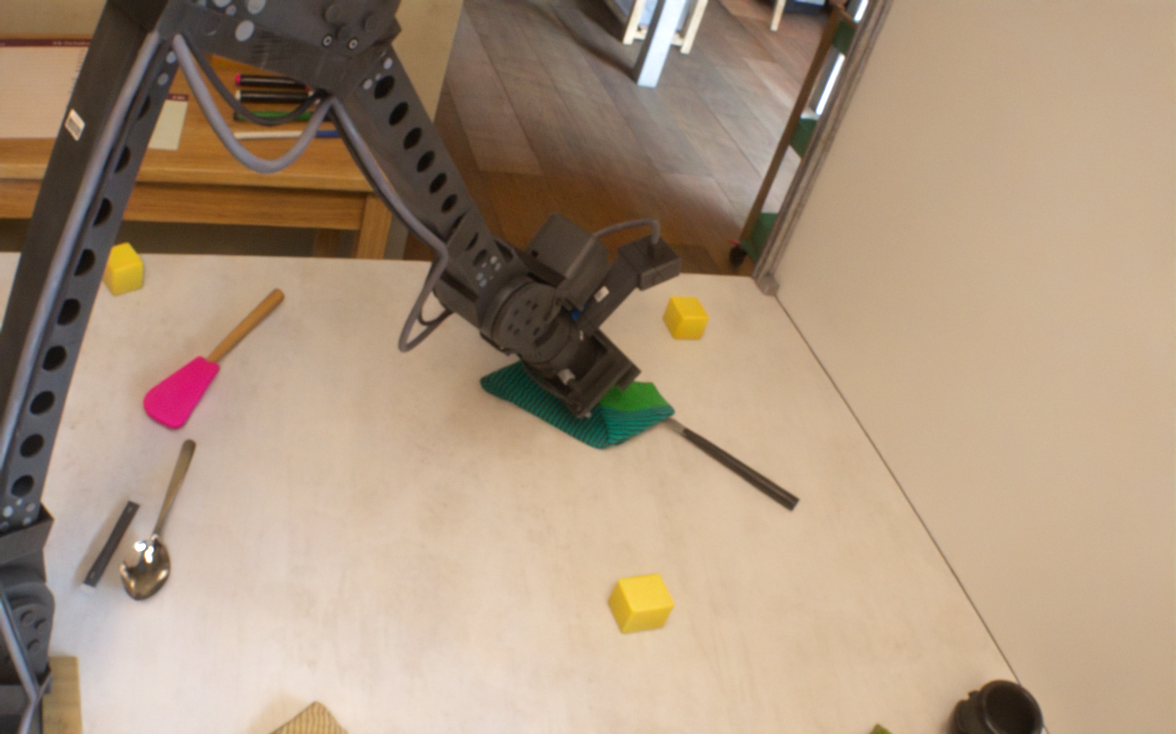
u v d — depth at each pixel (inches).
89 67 16.68
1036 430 36.72
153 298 39.80
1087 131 34.09
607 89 139.68
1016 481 37.60
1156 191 31.34
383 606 32.14
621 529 37.66
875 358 45.64
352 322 42.21
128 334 37.84
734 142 137.87
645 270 37.10
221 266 42.54
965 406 40.33
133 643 28.14
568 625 33.66
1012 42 37.28
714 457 41.74
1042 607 35.98
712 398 45.00
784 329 50.78
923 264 42.68
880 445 45.23
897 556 40.50
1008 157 37.90
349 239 70.54
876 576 39.31
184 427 35.23
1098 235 33.87
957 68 40.29
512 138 121.14
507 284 32.44
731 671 33.95
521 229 106.44
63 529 30.27
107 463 32.89
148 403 34.90
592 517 37.72
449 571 34.00
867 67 45.74
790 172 135.67
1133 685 31.58
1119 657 32.31
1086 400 34.46
